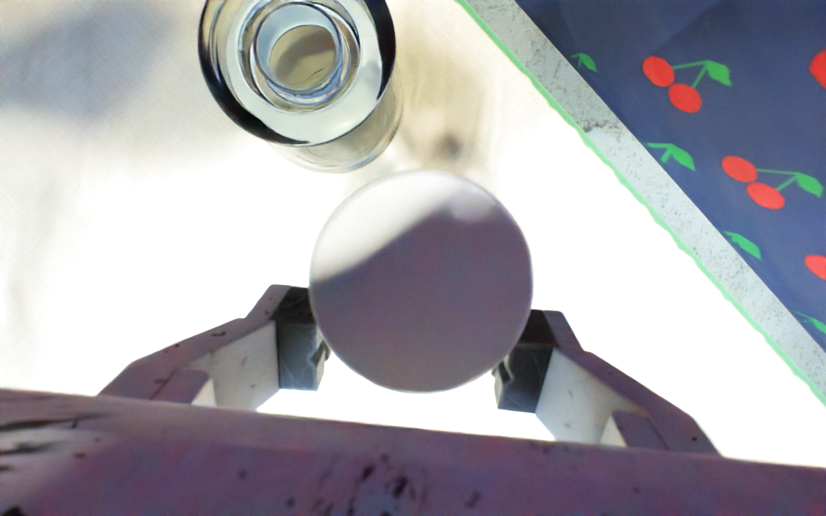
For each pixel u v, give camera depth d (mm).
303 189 216
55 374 220
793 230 174
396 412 220
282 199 216
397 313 67
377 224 67
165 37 213
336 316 67
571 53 206
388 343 68
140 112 214
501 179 215
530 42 213
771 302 218
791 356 219
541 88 213
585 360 76
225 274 218
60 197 216
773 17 120
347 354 68
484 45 212
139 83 214
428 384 68
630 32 166
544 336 83
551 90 214
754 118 149
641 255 216
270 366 83
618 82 194
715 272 217
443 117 214
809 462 220
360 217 67
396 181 67
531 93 213
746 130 156
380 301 67
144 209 216
